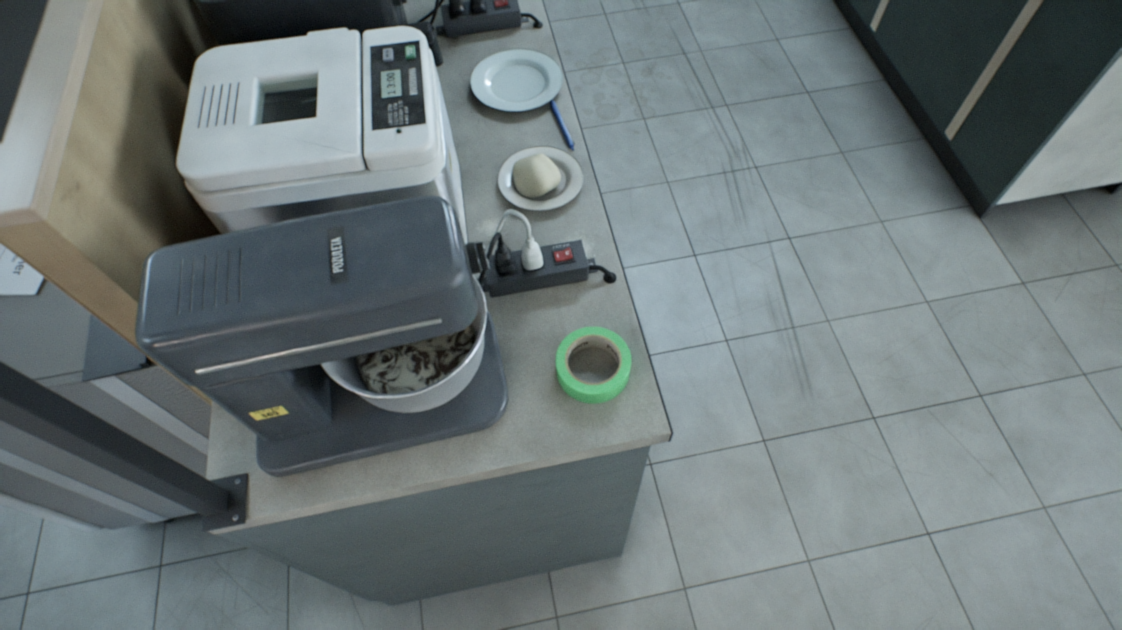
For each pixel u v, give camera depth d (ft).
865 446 5.994
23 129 2.373
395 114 2.778
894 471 5.871
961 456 5.928
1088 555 5.478
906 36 7.789
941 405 6.181
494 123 4.055
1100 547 5.508
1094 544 5.521
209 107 2.816
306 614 5.370
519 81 4.221
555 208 3.701
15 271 3.819
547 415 3.069
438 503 3.212
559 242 3.579
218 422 3.085
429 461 2.967
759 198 7.504
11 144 2.335
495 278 3.312
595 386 3.011
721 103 8.306
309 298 2.160
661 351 6.532
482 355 3.111
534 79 4.228
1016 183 6.695
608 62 8.746
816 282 6.909
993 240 7.138
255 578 5.520
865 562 5.486
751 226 7.303
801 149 7.877
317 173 2.704
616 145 7.973
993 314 6.669
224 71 2.933
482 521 3.673
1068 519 5.629
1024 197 6.965
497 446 2.997
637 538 5.622
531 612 5.343
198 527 5.745
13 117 2.406
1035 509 5.677
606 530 4.553
